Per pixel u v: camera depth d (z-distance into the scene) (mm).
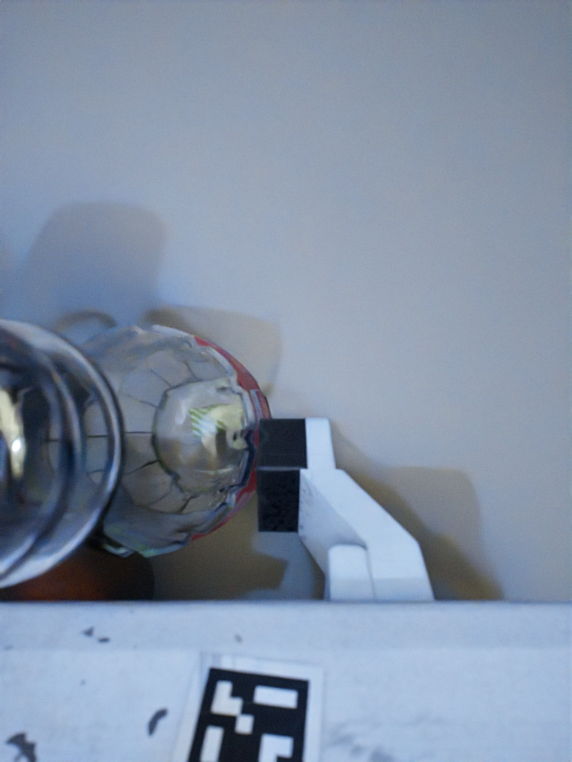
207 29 339
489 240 302
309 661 50
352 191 313
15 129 336
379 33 331
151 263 314
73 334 309
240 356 300
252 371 298
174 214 318
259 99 328
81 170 328
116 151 328
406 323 297
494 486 279
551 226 301
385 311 299
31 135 334
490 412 285
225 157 323
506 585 270
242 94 330
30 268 318
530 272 298
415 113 319
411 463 283
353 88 325
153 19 343
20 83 341
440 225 306
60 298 313
